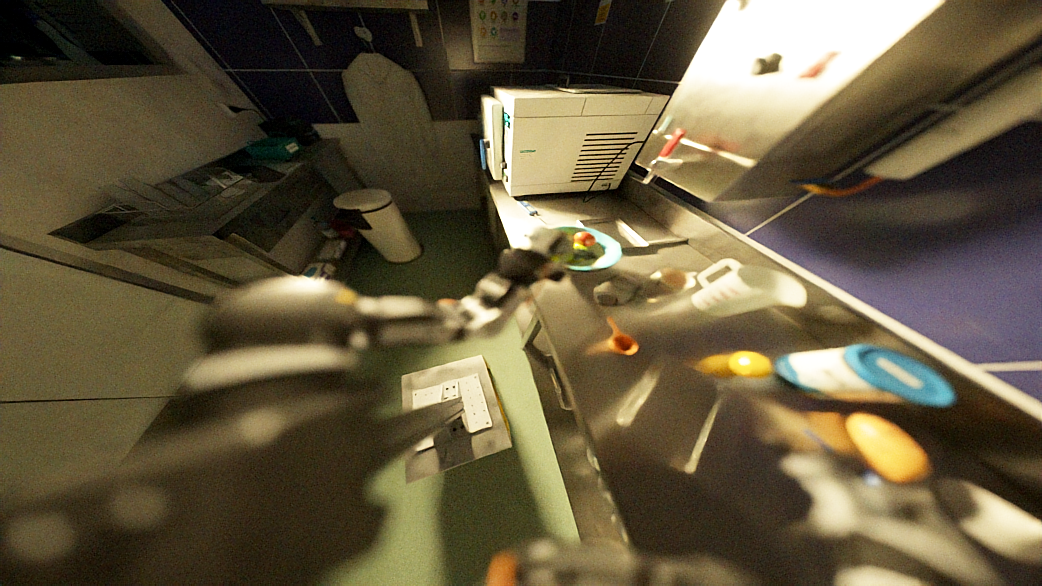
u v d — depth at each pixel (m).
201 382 0.135
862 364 0.316
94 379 0.685
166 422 0.127
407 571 0.721
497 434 0.650
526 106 0.624
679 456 0.315
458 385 0.727
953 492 0.293
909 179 0.355
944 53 0.263
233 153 1.207
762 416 0.364
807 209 0.468
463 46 1.329
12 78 0.641
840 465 0.179
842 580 0.249
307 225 1.688
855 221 0.412
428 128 1.597
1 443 0.544
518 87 0.832
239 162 1.230
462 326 0.286
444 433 0.644
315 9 1.101
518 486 0.867
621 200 0.927
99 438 0.674
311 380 0.156
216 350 0.147
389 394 0.231
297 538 0.103
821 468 0.172
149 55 1.003
